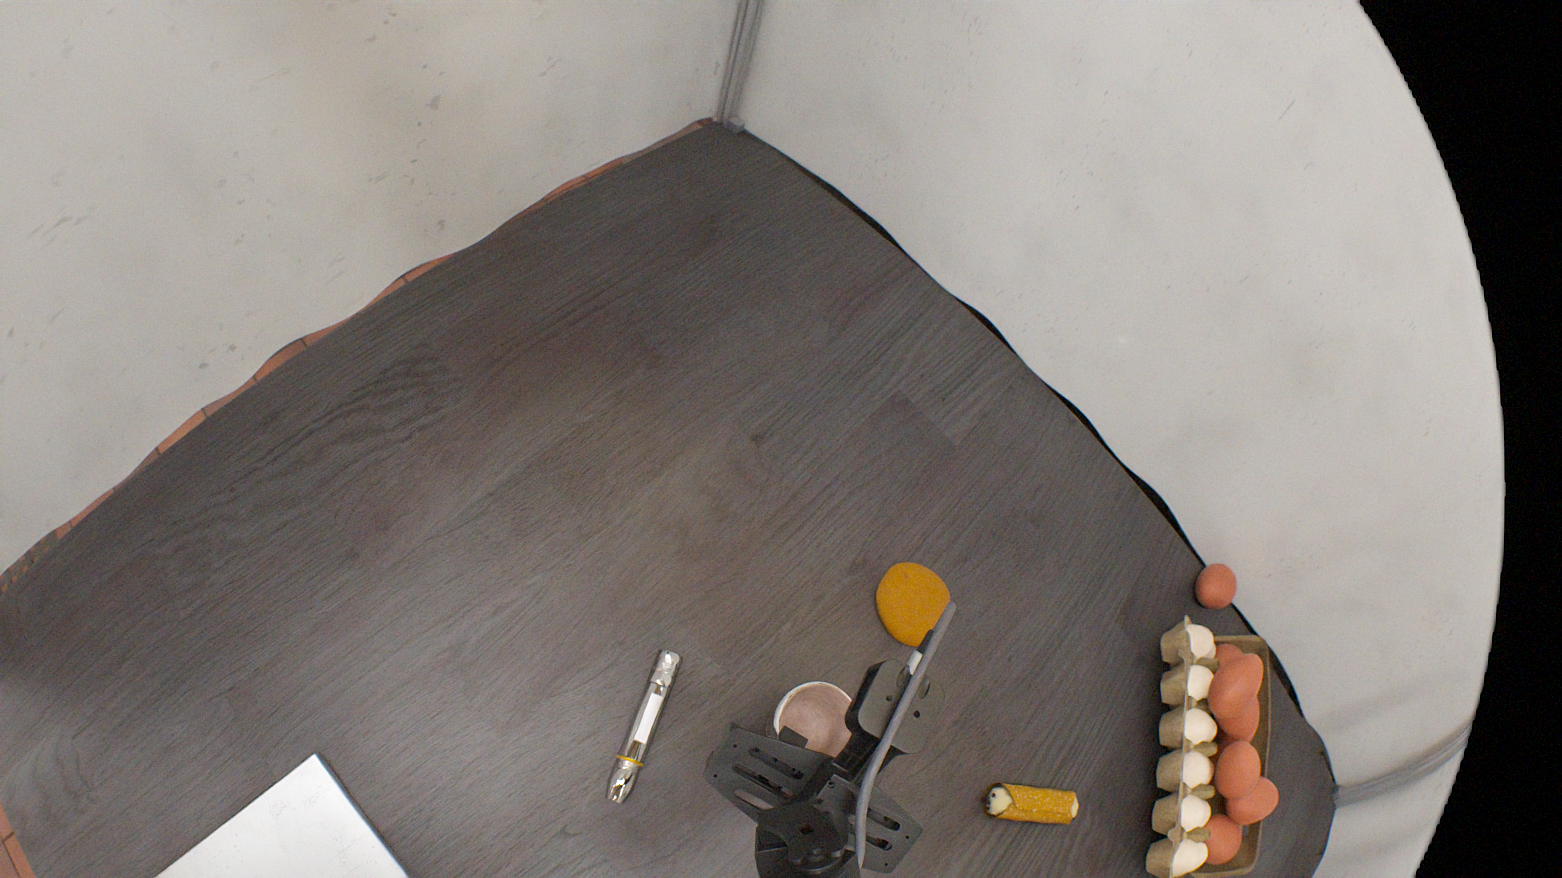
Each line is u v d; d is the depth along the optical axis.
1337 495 0.480
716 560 0.658
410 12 0.489
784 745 0.409
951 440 0.739
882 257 0.847
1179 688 0.566
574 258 0.796
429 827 0.536
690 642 0.624
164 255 0.499
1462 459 0.274
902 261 0.848
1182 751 0.531
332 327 1.663
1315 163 0.343
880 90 0.731
